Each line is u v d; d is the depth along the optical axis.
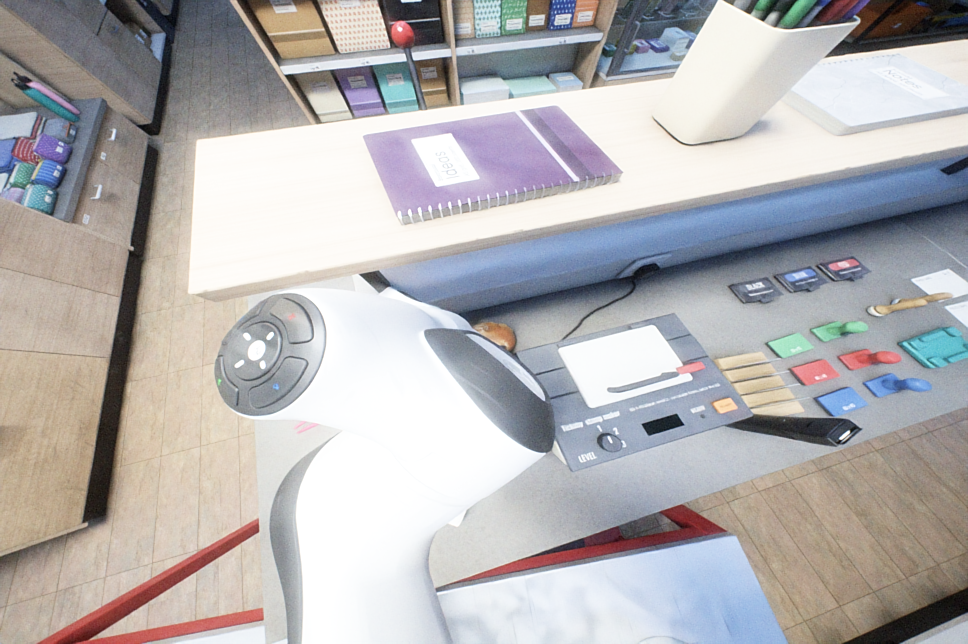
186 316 1.506
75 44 1.730
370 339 0.114
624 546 0.473
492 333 0.495
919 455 1.260
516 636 0.403
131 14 2.515
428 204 0.221
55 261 1.232
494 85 1.557
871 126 0.285
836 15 0.188
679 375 0.369
